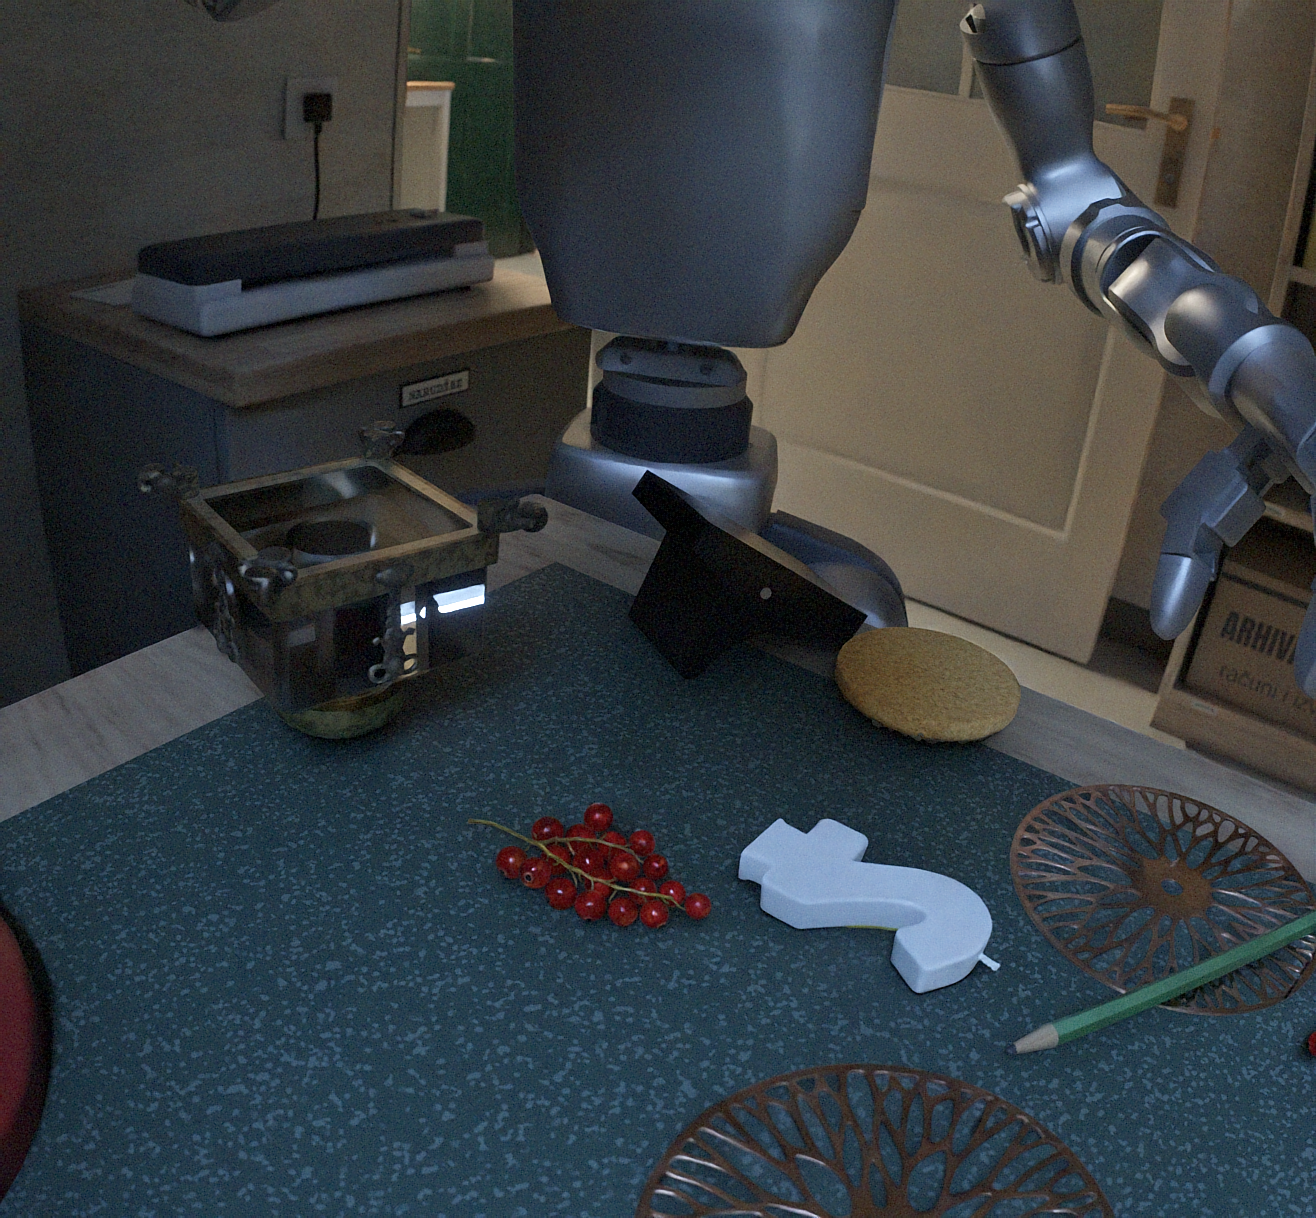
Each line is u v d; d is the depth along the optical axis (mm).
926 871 318
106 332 917
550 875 312
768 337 558
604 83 499
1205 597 1744
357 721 360
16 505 1137
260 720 379
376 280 986
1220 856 351
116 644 1126
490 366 1059
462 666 427
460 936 296
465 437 1026
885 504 2165
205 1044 247
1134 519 2022
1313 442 343
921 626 2104
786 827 333
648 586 461
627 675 432
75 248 1089
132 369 903
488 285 1129
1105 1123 247
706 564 409
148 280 888
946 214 1883
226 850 315
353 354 886
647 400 598
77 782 333
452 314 998
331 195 1366
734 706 419
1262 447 394
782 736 403
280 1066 245
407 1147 230
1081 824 364
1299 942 309
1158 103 1574
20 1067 212
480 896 312
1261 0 1527
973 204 1849
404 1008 269
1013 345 1892
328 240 943
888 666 416
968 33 524
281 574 291
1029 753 405
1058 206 565
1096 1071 263
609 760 380
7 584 1158
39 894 283
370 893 307
